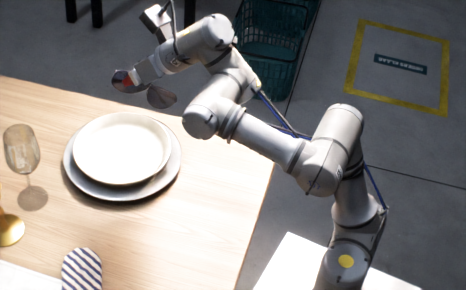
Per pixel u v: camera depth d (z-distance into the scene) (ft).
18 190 4.747
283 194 8.199
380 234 4.287
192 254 4.481
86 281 4.230
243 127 3.663
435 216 8.096
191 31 3.830
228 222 4.691
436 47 10.582
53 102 5.420
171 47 3.942
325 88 9.637
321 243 7.716
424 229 7.943
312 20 10.811
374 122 9.210
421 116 9.371
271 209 8.024
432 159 8.786
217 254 4.495
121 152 5.021
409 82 9.885
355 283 3.903
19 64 9.593
